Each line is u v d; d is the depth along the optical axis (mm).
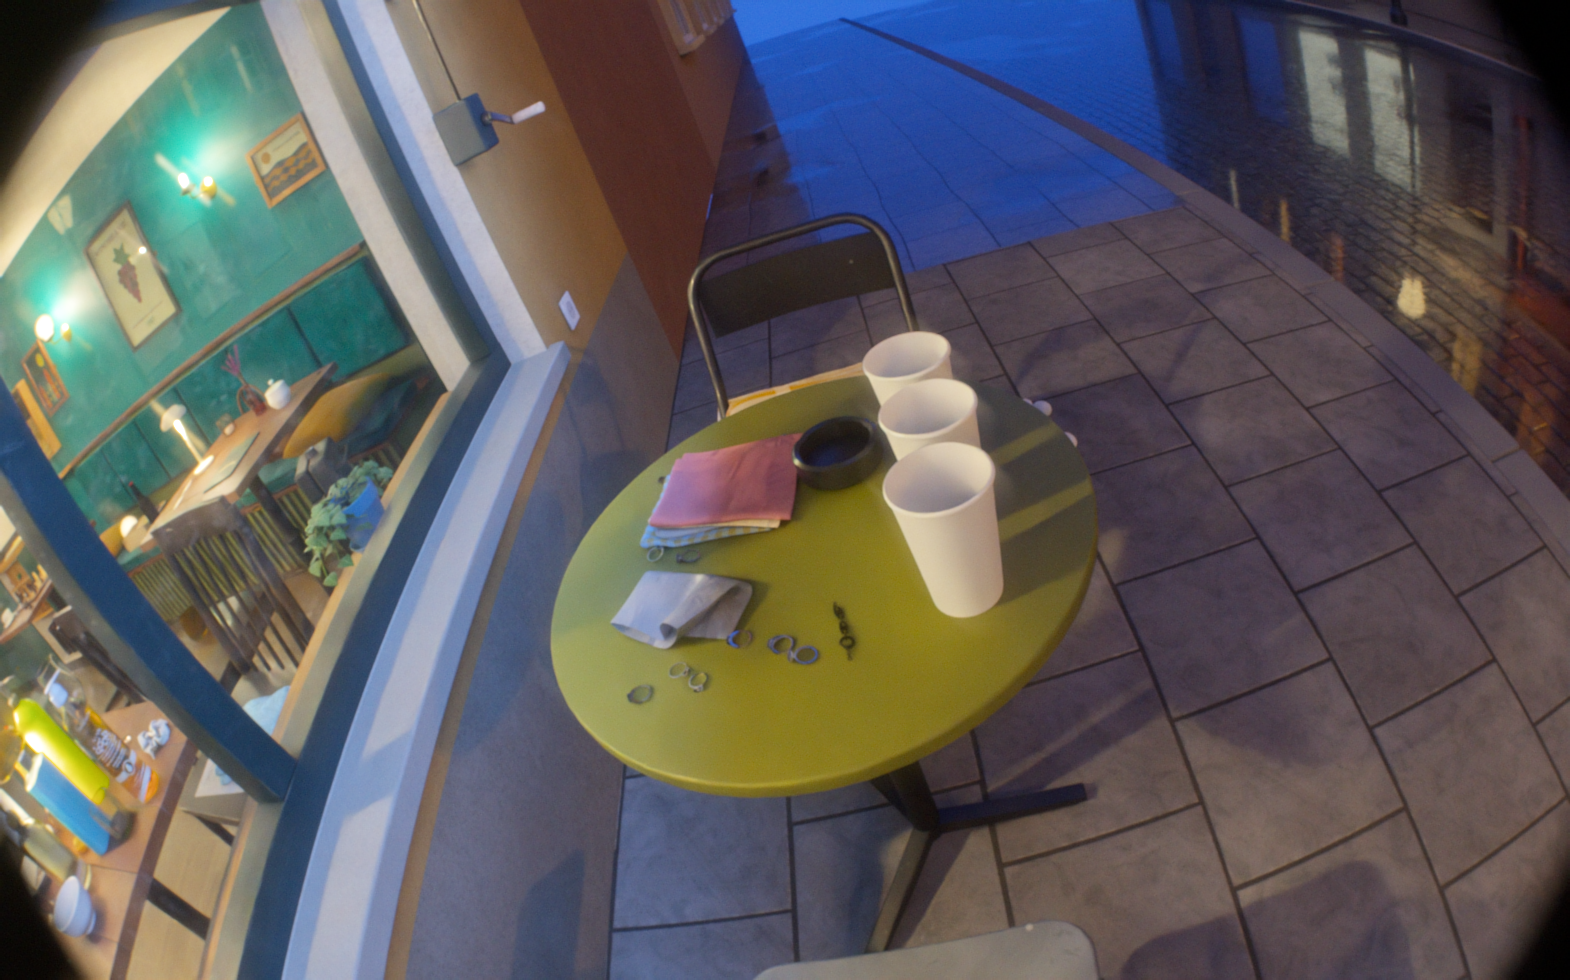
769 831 1369
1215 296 2227
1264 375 1865
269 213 2315
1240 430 1743
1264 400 1791
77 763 788
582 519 1775
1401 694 1073
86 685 2960
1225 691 1256
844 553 787
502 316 1754
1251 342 1992
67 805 674
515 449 1461
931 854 1235
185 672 695
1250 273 2267
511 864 1089
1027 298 2557
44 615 2853
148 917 1514
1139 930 993
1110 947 991
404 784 873
